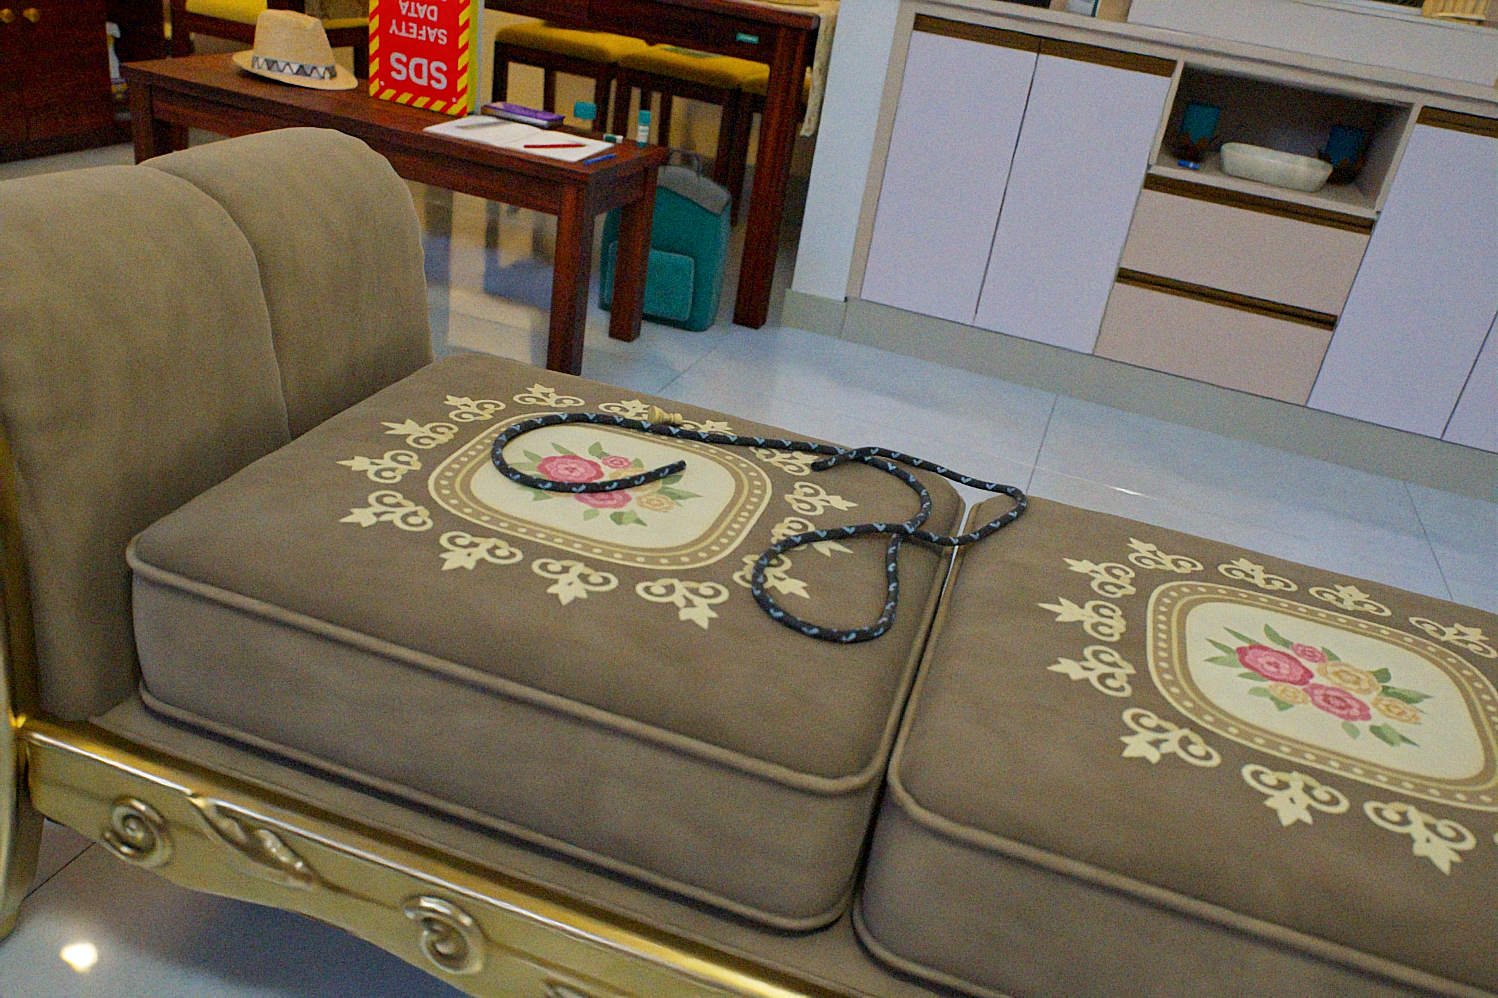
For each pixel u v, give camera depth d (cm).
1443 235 250.7
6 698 93.1
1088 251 275.5
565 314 246.9
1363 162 276.0
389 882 90.9
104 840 98.2
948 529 115.6
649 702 82.9
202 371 100.8
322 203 116.3
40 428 87.8
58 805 99.1
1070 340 284.7
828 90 282.6
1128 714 86.5
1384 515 253.3
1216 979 76.6
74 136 354.6
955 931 81.4
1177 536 115.6
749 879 85.2
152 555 91.3
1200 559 110.8
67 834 124.9
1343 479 268.5
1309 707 90.9
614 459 111.1
